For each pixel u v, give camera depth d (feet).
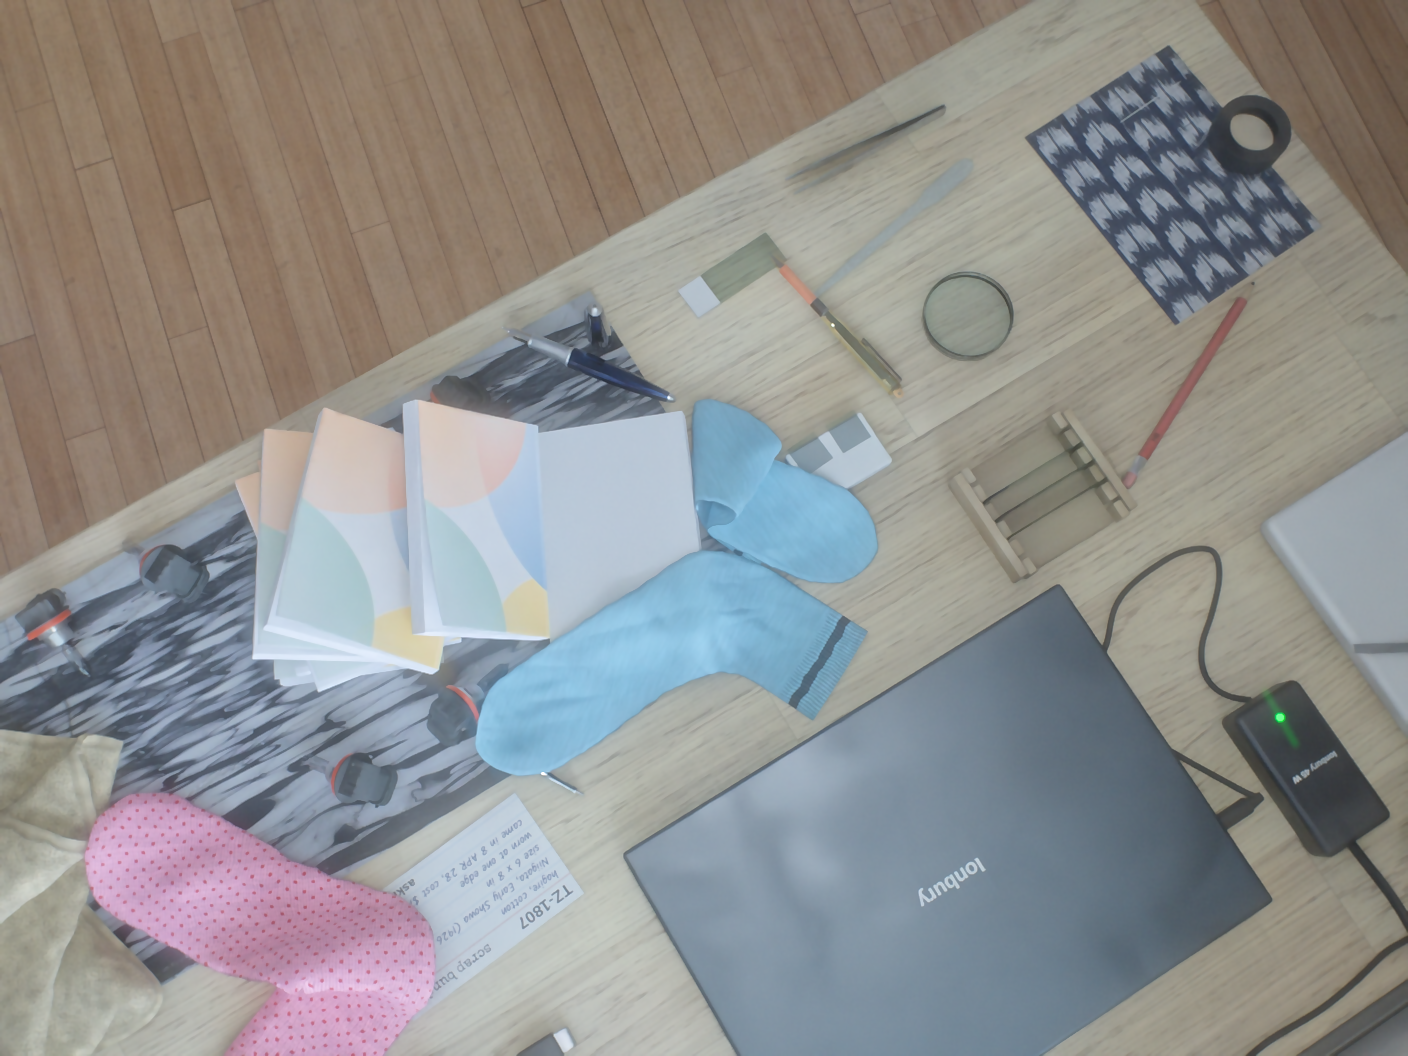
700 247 3.044
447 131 6.344
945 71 3.143
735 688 2.826
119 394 6.055
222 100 6.377
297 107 6.369
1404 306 3.017
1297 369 2.984
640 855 2.642
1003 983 2.589
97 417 6.031
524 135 6.340
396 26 6.465
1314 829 2.677
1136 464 2.910
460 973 2.697
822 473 2.888
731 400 2.965
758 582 2.848
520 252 6.210
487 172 6.298
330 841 2.746
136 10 6.480
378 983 2.585
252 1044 2.642
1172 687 2.828
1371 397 2.970
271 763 2.780
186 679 2.818
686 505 2.816
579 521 2.841
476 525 2.676
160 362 6.089
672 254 3.040
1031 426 2.953
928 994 2.585
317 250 6.210
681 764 2.791
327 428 2.630
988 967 2.595
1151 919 2.614
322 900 2.697
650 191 6.279
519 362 2.973
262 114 6.361
